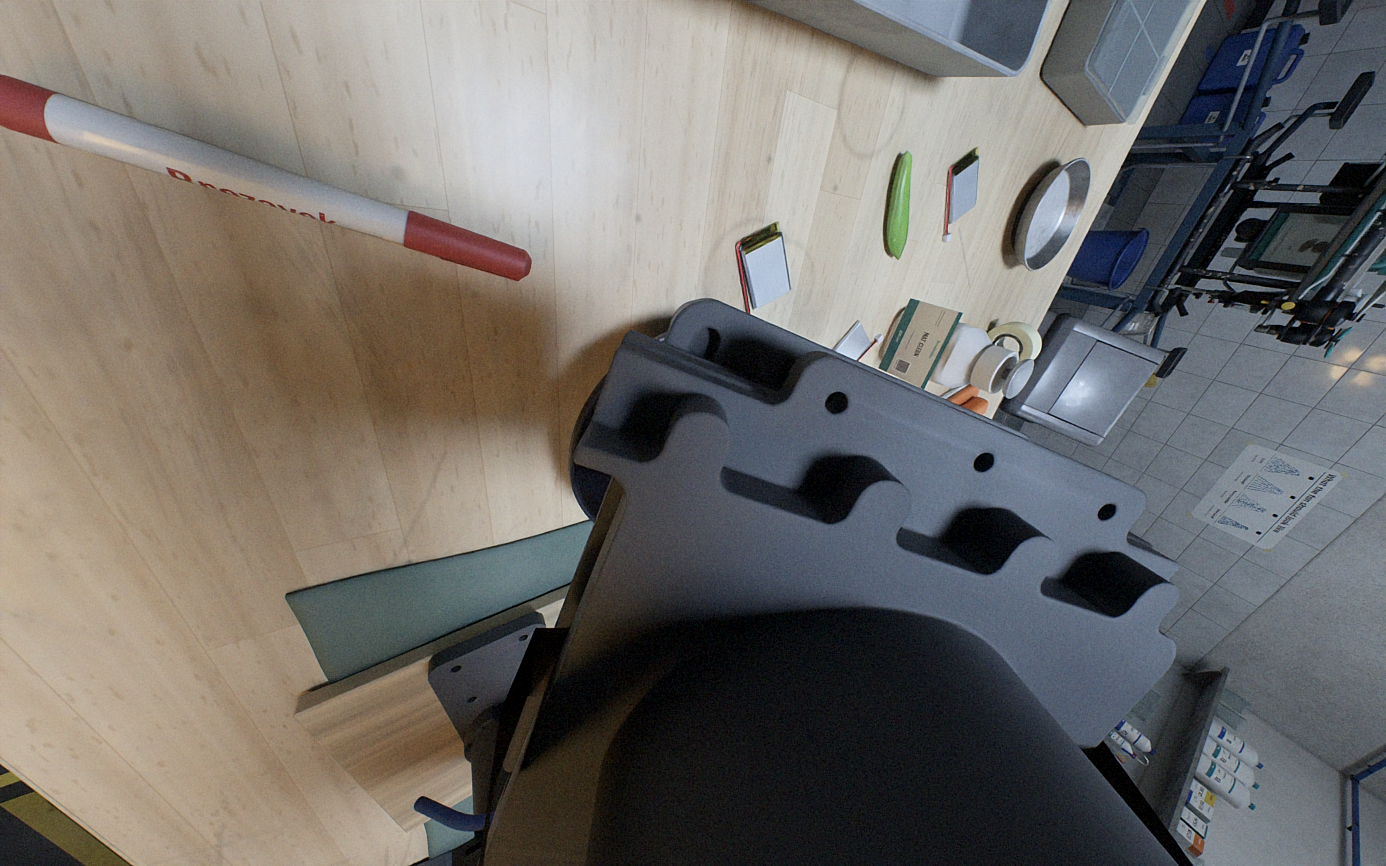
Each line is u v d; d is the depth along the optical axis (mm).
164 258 137
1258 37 1222
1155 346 2159
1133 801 51
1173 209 2657
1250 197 1695
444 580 246
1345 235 1289
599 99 182
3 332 127
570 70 172
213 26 123
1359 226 1262
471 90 158
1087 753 55
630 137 195
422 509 223
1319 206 1369
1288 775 2301
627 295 229
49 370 135
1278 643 2494
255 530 186
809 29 217
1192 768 2052
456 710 270
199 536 176
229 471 172
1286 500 2409
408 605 241
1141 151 2374
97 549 161
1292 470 2379
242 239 145
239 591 194
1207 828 1906
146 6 116
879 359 393
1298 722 2464
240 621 200
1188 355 2673
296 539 197
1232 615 2639
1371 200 1246
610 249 213
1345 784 2303
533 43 162
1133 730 2257
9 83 105
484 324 198
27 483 144
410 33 144
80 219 125
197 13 120
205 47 123
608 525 56
